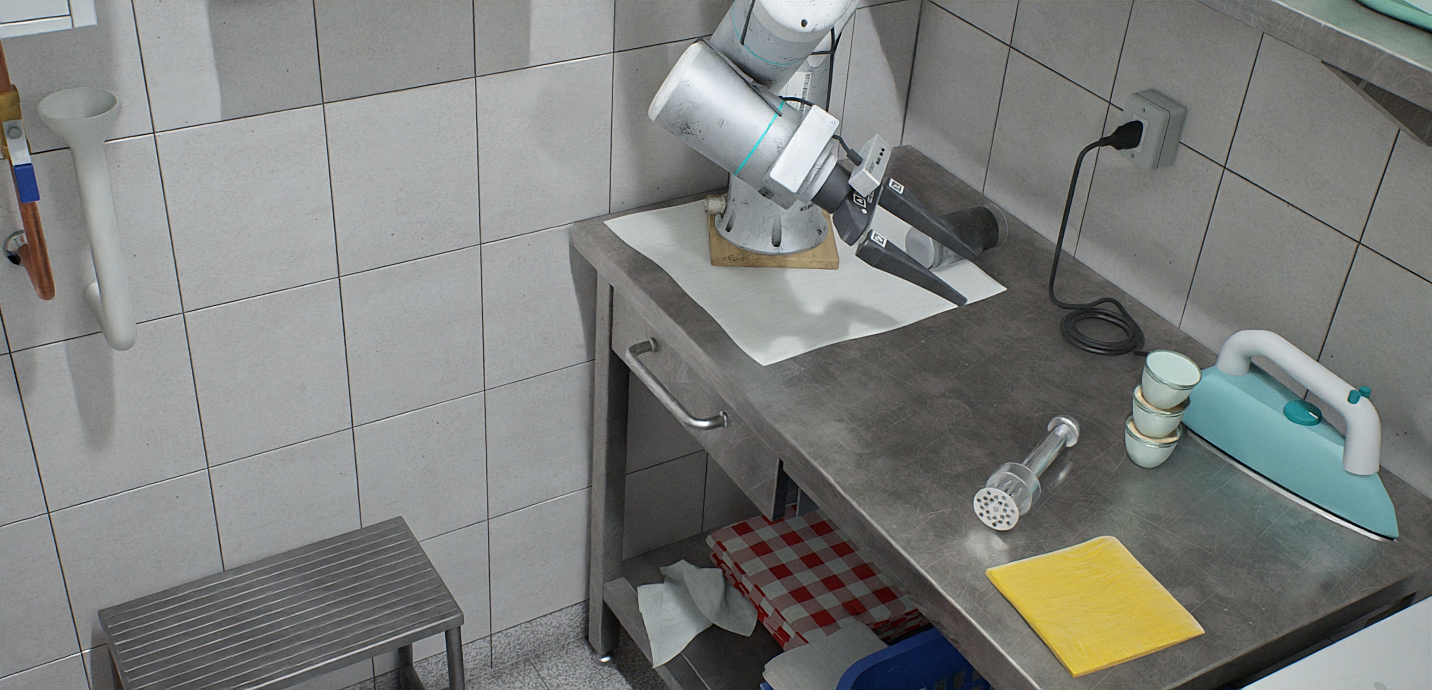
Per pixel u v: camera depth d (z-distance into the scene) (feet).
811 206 6.787
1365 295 5.735
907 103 7.921
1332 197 5.754
